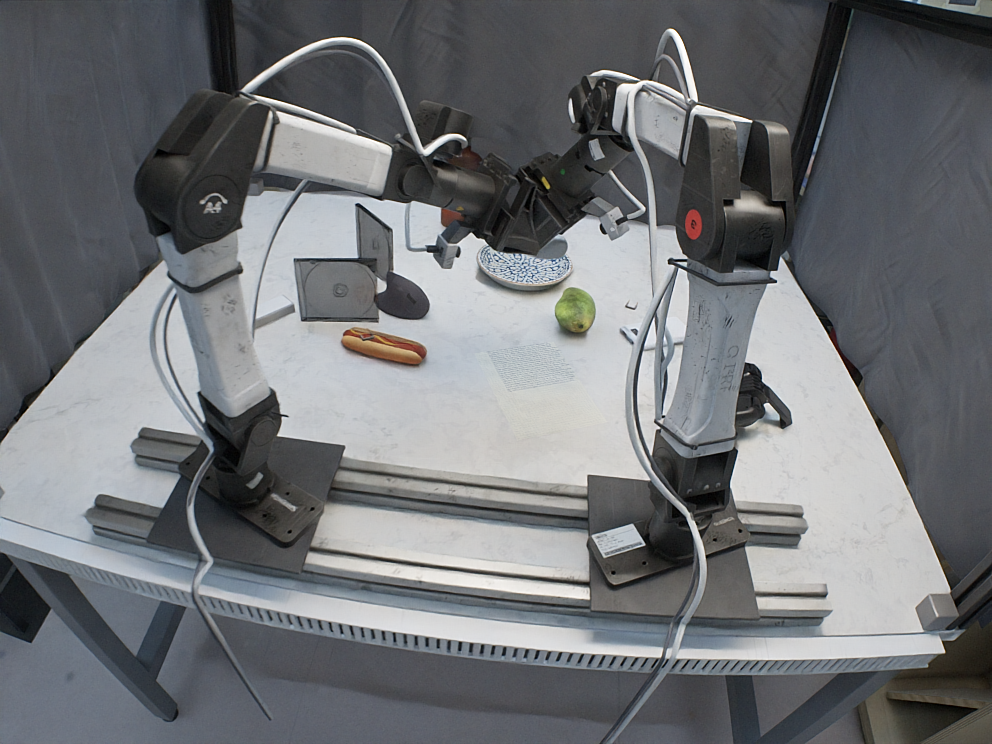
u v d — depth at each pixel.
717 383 0.551
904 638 0.630
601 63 1.257
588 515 0.716
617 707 1.382
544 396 0.946
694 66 1.234
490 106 1.344
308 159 0.535
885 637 0.633
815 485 0.830
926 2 1.820
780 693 1.405
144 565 0.652
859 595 0.680
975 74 0.713
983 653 1.221
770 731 1.004
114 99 0.947
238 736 1.240
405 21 1.228
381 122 1.377
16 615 1.302
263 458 0.639
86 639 0.939
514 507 0.734
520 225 0.782
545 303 1.157
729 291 0.508
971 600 0.597
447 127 0.678
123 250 1.064
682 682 1.438
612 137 0.706
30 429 0.792
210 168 0.433
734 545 0.677
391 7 1.210
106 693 1.257
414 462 0.820
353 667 1.422
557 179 0.773
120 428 0.817
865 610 0.662
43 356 0.877
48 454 0.760
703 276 0.512
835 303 1.183
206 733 1.231
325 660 1.428
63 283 0.904
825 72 1.147
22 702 1.188
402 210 1.442
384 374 0.960
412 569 0.645
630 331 1.077
